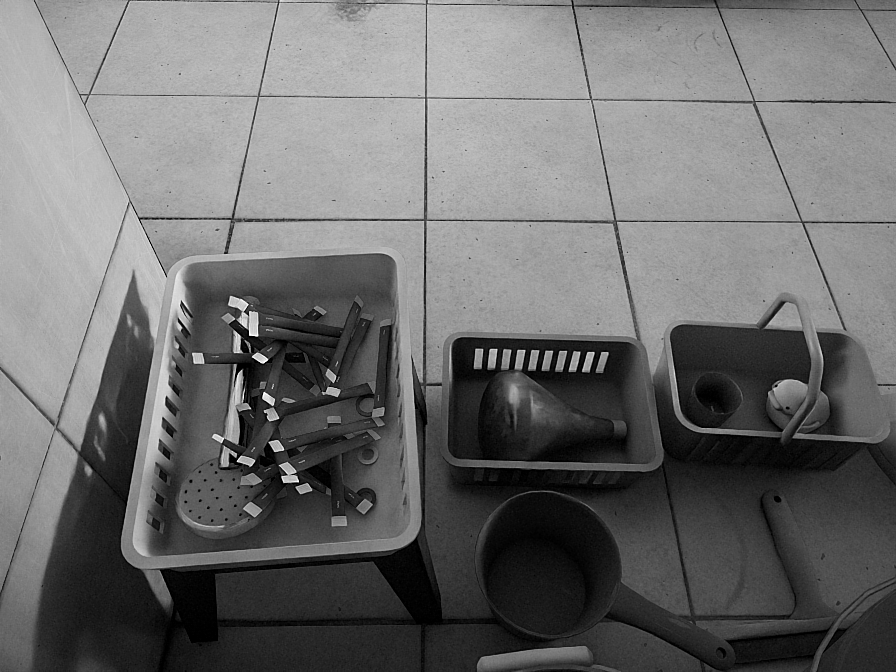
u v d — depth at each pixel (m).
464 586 0.811
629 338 0.898
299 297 0.724
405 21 1.427
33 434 0.509
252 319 0.639
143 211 1.121
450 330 1.008
